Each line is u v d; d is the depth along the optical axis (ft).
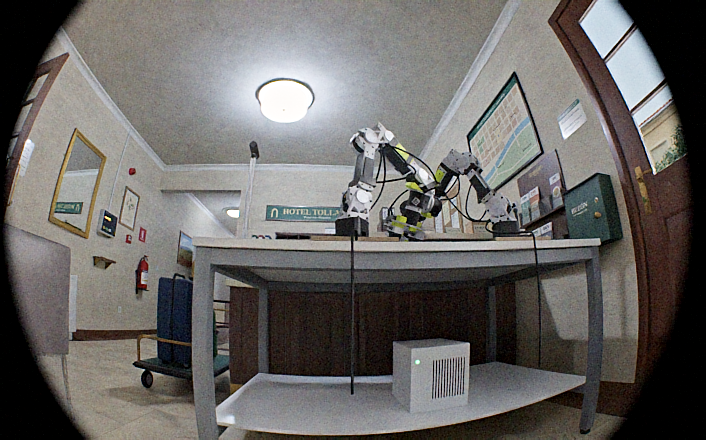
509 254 2.752
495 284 5.258
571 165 4.707
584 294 4.189
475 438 3.096
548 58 4.921
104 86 7.854
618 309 3.270
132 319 10.989
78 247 7.631
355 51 8.031
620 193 3.441
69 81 6.060
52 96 5.404
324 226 14.380
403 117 11.217
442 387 2.860
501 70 6.956
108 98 8.473
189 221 18.503
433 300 6.122
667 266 2.351
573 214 4.233
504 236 2.893
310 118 11.322
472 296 6.203
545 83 5.210
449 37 7.242
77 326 7.008
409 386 2.899
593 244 2.823
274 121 11.419
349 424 2.506
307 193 14.793
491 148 7.878
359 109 10.803
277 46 7.716
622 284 3.275
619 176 3.419
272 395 3.433
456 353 2.984
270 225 14.166
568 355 4.285
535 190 5.839
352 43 7.721
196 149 13.088
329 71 8.864
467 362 2.955
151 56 7.193
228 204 20.364
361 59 8.352
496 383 3.480
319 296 5.962
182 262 17.261
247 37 7.248
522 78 6.055
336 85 9.522
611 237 3.328
